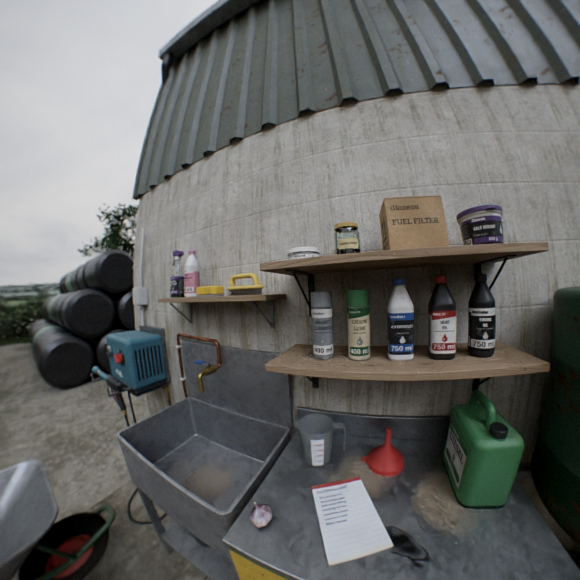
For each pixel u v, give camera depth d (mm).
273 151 815
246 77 886
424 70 546
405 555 217
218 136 949
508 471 251
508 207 485
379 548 238
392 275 641
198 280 870
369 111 656
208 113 1003
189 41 1116
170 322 1056
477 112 498
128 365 822
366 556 230
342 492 399
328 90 715
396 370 428
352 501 366
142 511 723
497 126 474
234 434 833
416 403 595
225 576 421
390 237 464
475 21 437
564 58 302
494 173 497
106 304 3800
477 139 510
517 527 192
